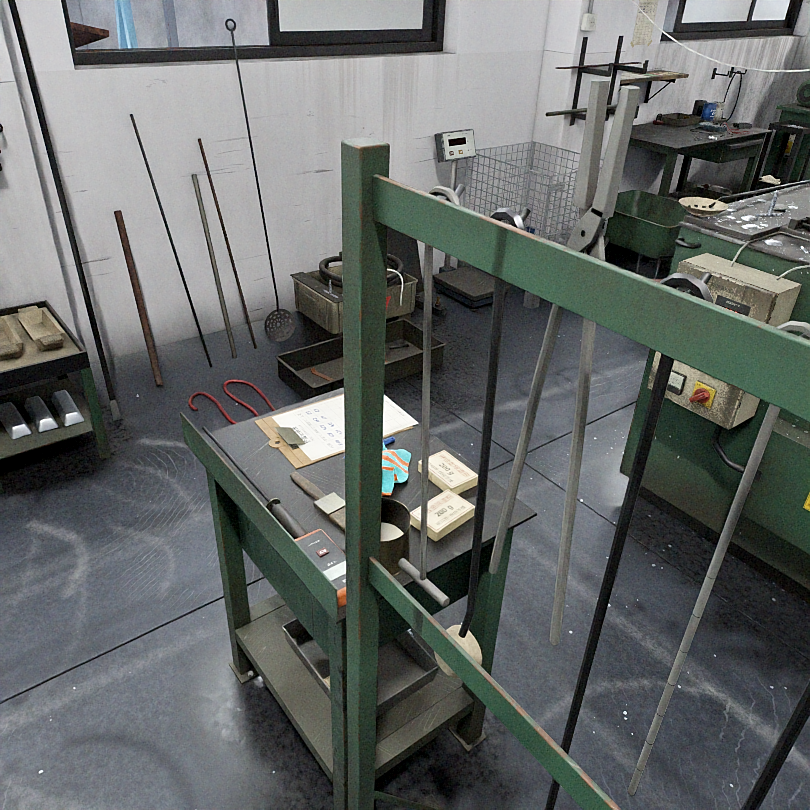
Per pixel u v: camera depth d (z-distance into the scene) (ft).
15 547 8.027
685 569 8.125
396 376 11.515
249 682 6.647
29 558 7.891
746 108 20.053
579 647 7.132
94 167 10.339
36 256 9.635
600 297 1.863
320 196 12.863
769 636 7.350
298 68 11.543
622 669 6.929
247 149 11.626
